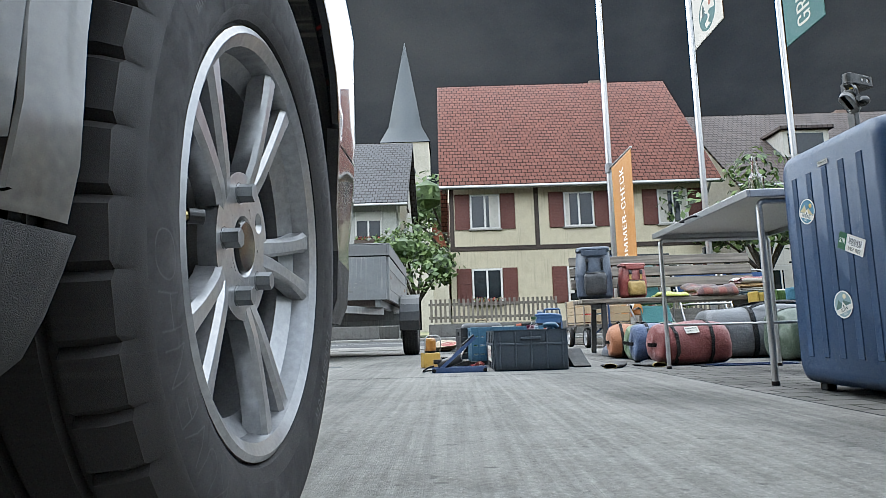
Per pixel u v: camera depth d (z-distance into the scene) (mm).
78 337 323
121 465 349
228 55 598
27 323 256
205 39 447
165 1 381
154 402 353
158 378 355
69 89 256
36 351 322
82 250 319
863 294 1650
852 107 2939
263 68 657
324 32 835
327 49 856
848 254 1703
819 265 1837
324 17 815
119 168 331
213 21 464
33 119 236
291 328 794
